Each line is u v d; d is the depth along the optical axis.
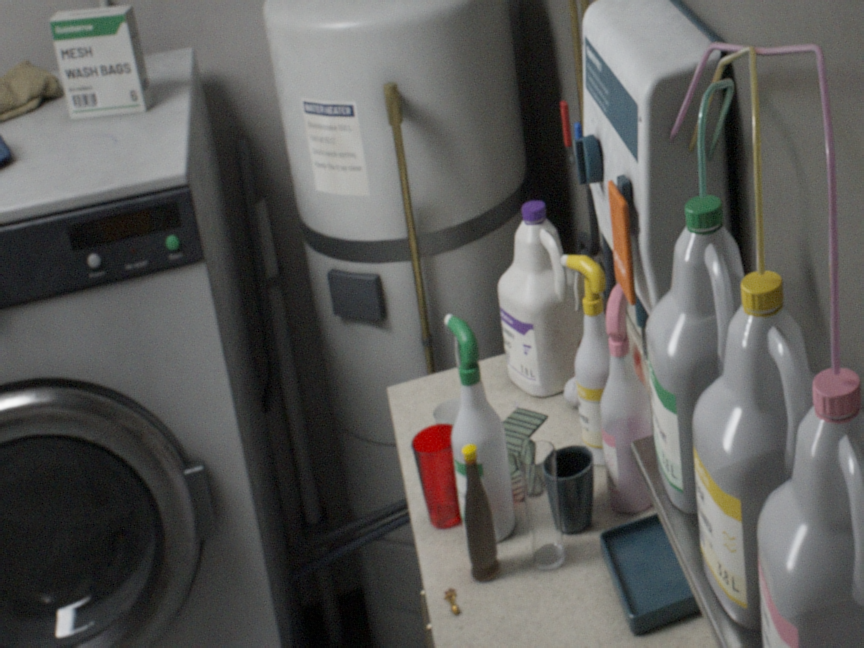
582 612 1.995
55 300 2.298
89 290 2.314
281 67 2.646
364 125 2.602
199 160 2.576
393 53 2.567
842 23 1.305
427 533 2.183
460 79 2.650
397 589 2.949
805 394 1.335
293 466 3.330
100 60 2.539
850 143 1.333
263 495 2.767
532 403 2.490
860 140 1.307
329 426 3.336
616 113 1.770
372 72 2.568
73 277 2.293
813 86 1.408
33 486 2.419
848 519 1.156
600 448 2.292
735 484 1.308
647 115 1.644
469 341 2.050
